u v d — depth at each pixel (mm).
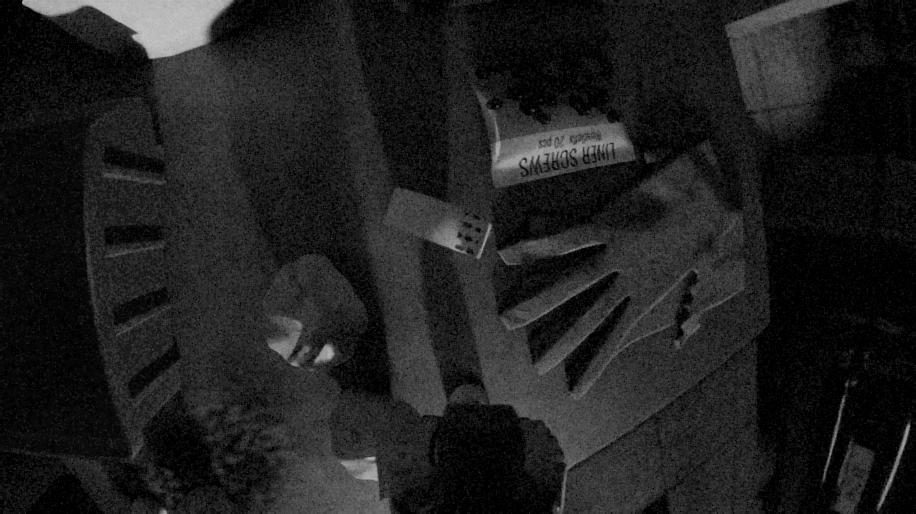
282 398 194
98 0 65
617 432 310
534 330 256
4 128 66
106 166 92
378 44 180
